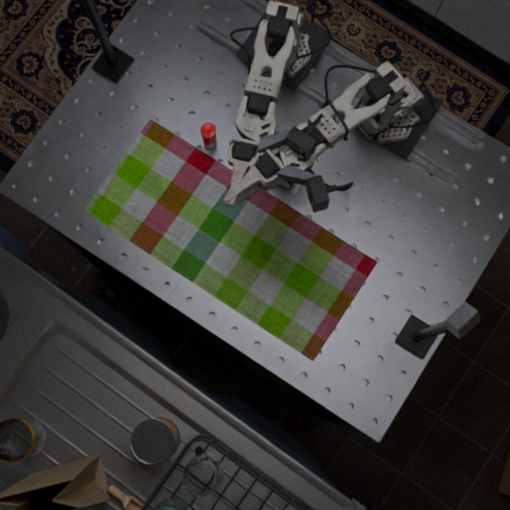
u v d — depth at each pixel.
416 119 1.383
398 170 1.410
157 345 1.683
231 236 1.385
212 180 1.405
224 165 1.411
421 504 2.173
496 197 1.400
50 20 2.450
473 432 2.212
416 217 1.393
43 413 1.366
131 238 1.384
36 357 1.385
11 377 1.372
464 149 1.418
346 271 1.373
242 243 1.383
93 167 1.411
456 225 1.390
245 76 1.446
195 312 1.359
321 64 1.450
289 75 1.407
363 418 1.324
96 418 1.365
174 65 1.450
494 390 2.235
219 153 1.416
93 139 1.421
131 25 1.466
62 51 2.429
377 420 1.323
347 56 1.433
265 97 1.145
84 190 1.402
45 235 2.323
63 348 1.389
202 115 1.431
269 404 2.227
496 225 1.390
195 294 1.366
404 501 2.175
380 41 2.439
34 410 1.367
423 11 2.438
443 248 1.382
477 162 1.413
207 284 1.368
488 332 2.267
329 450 2.202
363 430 1.320
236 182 1.106
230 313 1.359
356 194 1.401
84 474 1.237
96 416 1.365
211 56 1.453
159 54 1.454
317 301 1.362
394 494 2.178
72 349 1.388
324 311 1.359
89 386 1.376
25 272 1.404
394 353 1.346
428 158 1.393
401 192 1.402
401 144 1.392
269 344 1.349
